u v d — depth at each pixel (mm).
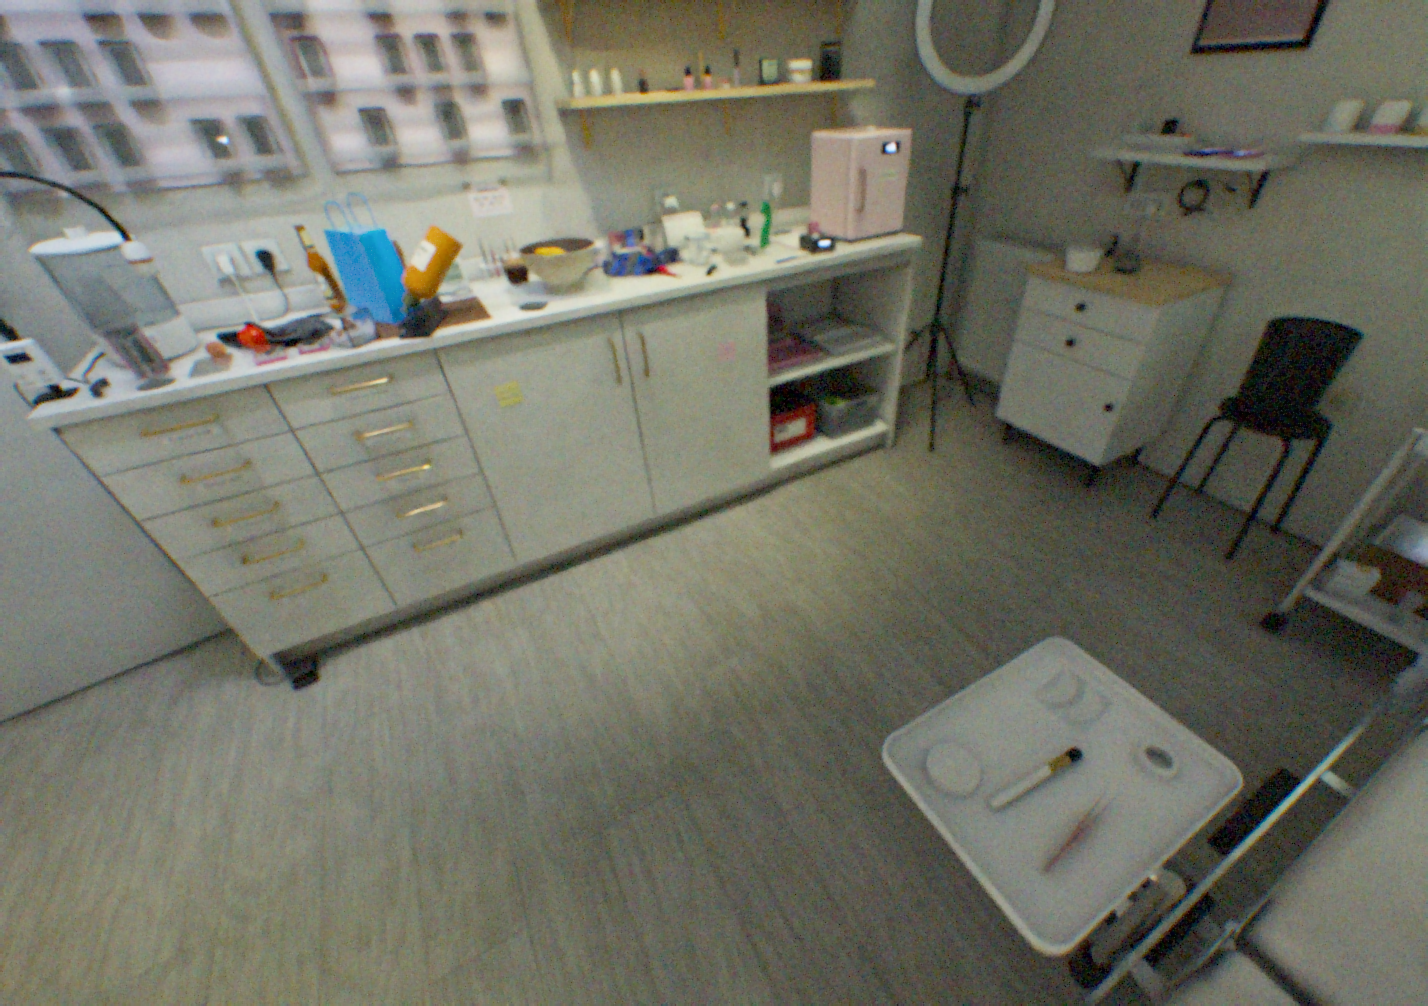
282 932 1211
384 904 1245
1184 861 1248
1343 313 1773
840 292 2563
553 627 1858
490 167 1746
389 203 1671
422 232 1744
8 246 1362
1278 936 606
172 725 1625
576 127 1803
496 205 1802
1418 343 1659
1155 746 653
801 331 2512
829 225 2095
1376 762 1402
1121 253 2240
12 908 1269
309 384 1389
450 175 1708
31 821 1422
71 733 1617
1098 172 2239
